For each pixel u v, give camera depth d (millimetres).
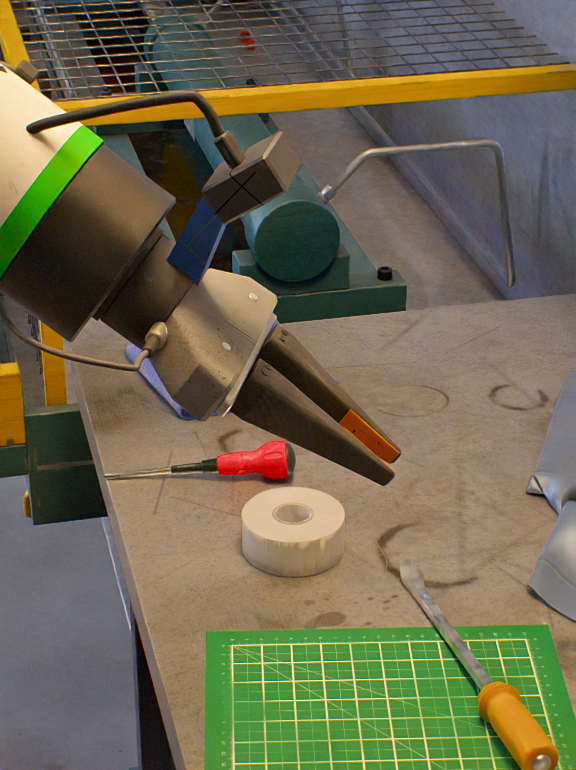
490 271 2489
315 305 2249
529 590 1533
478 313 2046
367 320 2028
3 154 886
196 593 1528
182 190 3083
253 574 1554
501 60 2124
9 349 2312
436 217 2711
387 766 1318
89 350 1956
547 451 1745
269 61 3444
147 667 2108
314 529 1551
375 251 2591
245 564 1569
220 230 910
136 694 2143
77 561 3100
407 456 1744
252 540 1553
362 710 1378
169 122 2972
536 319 2031
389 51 2876
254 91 1973
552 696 1394
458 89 2023
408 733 1353
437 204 2611
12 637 2896
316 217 2179
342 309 2261
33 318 2333
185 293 922
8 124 891
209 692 1398
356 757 1327
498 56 2133
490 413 1825
